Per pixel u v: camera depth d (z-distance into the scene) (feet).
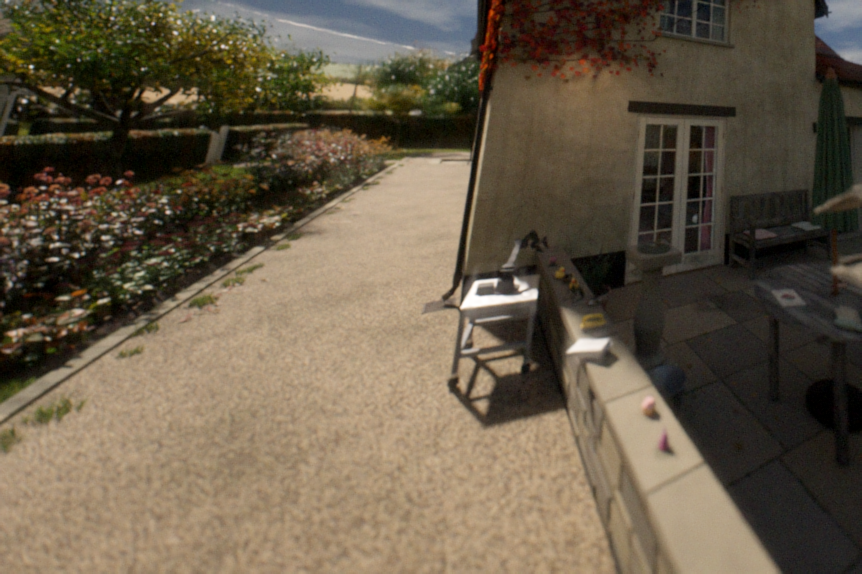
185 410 7.298
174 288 12.044
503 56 13.286
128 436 6.598
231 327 10.211
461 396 8.052
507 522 5.564
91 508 5.283
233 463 6.255
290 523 5.380
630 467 4.974
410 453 6.640
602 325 8.133
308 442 6.757
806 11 22.407
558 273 10.582
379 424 7.235
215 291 12.175
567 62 14.456
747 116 18.862
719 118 18.054
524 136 13.289
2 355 7.708
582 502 5.906
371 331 10.322
